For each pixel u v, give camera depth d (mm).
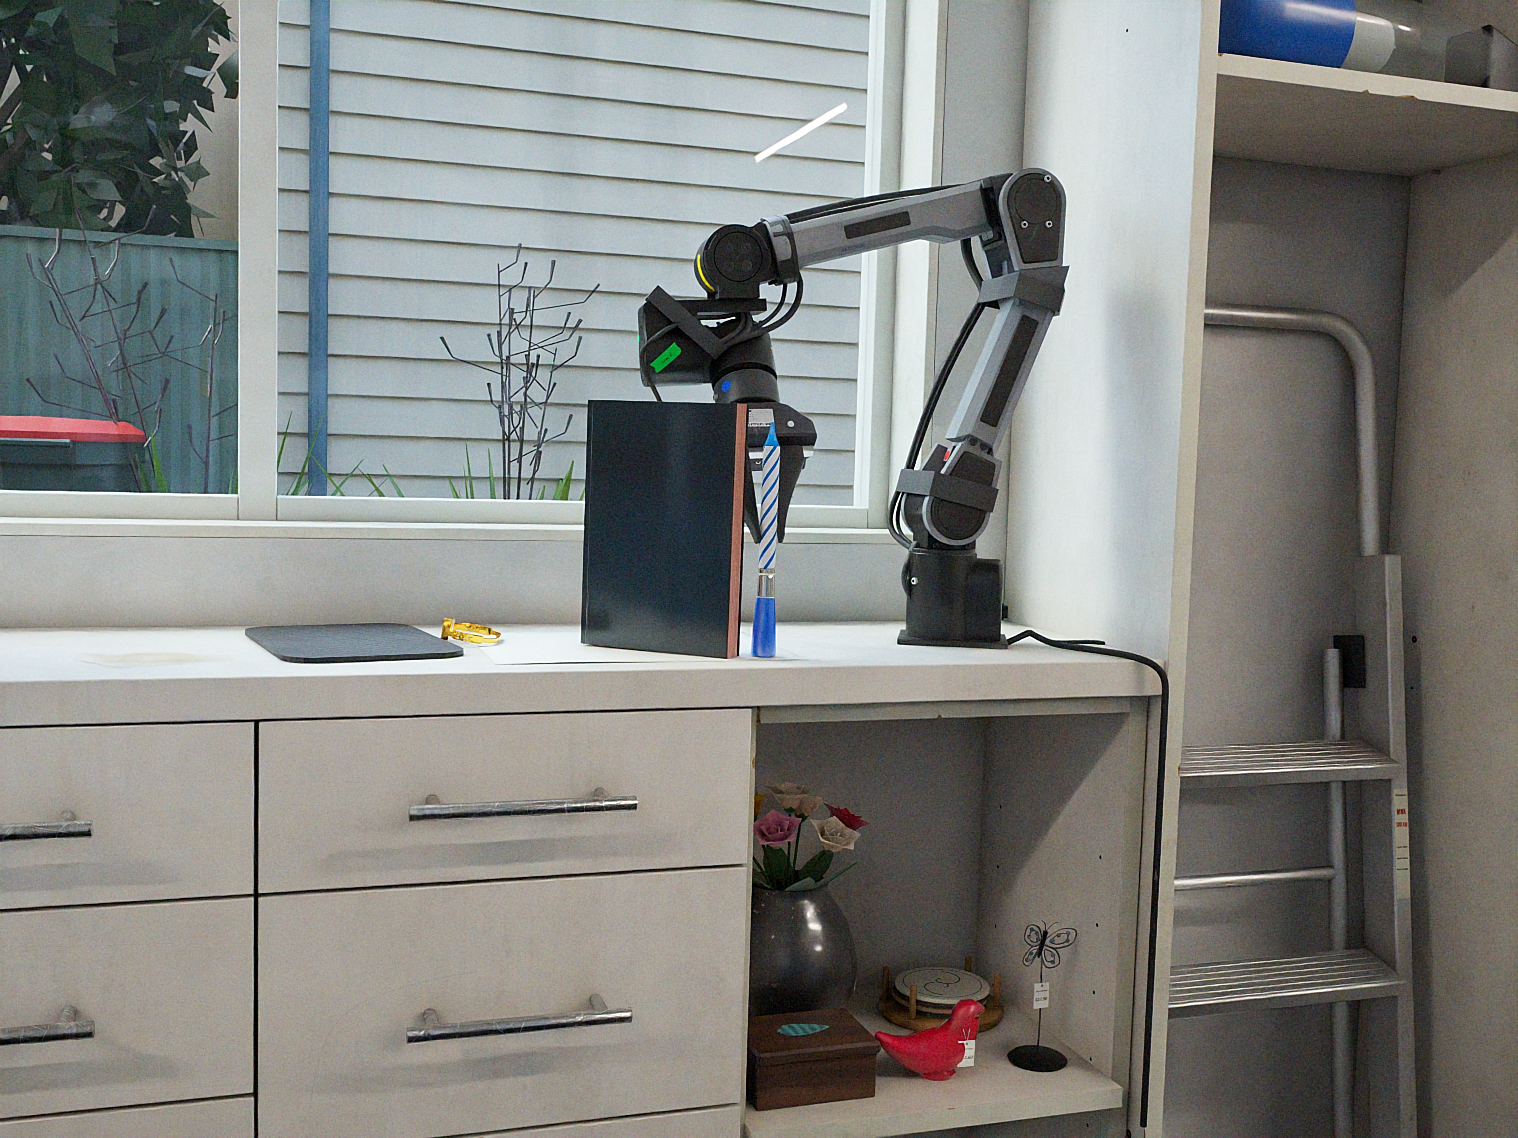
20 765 1019
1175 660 1297
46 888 1031
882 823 1559
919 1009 1456
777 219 1308
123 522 1327
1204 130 1262
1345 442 1712
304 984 1092
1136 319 1346
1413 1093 1621
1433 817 1672
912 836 1572
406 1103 1123
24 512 1362
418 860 1111
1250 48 1348
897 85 1594
